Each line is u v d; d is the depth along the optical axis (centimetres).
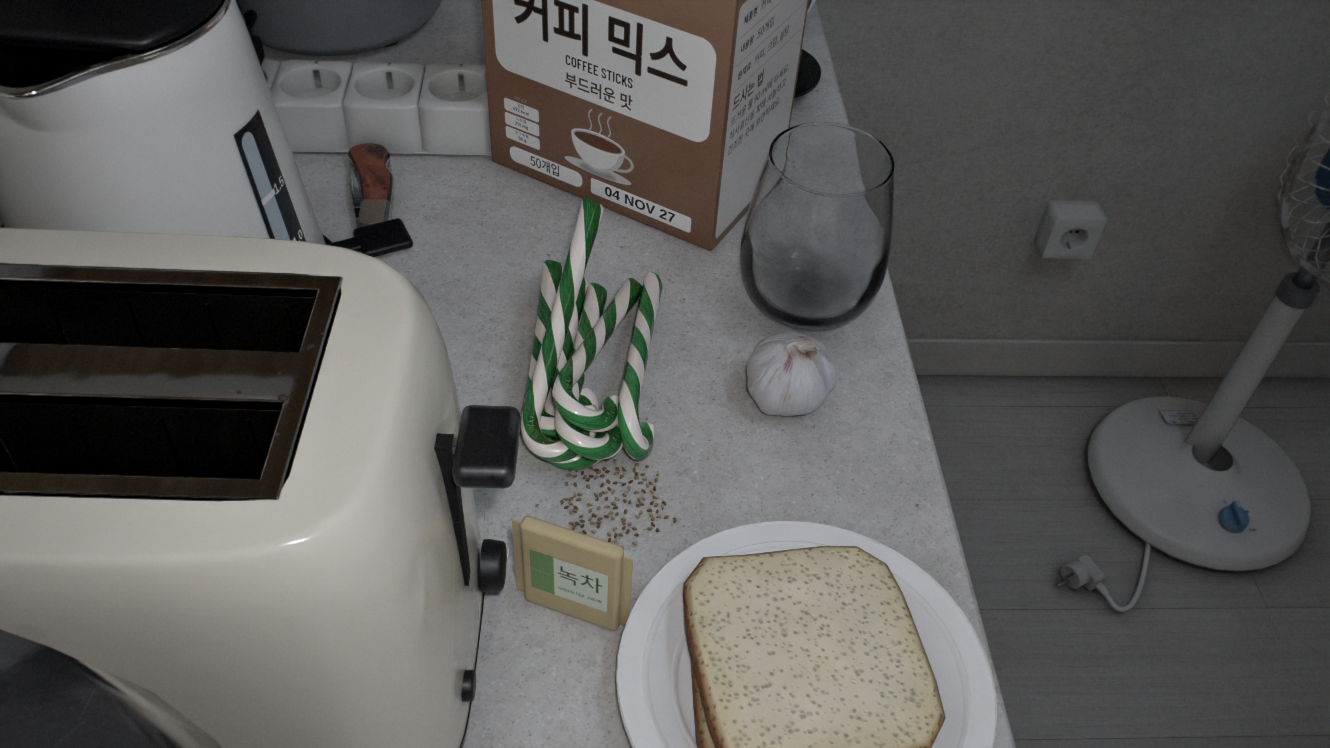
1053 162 159.6
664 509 59.4
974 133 155.5
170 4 49.4
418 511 38.6
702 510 59.5
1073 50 147.0
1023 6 142.2
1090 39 145.9
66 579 33.6
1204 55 148.3
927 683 49.1
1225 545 162.6
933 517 59.9
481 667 52.5
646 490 60.2
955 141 156.4
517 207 76.3
